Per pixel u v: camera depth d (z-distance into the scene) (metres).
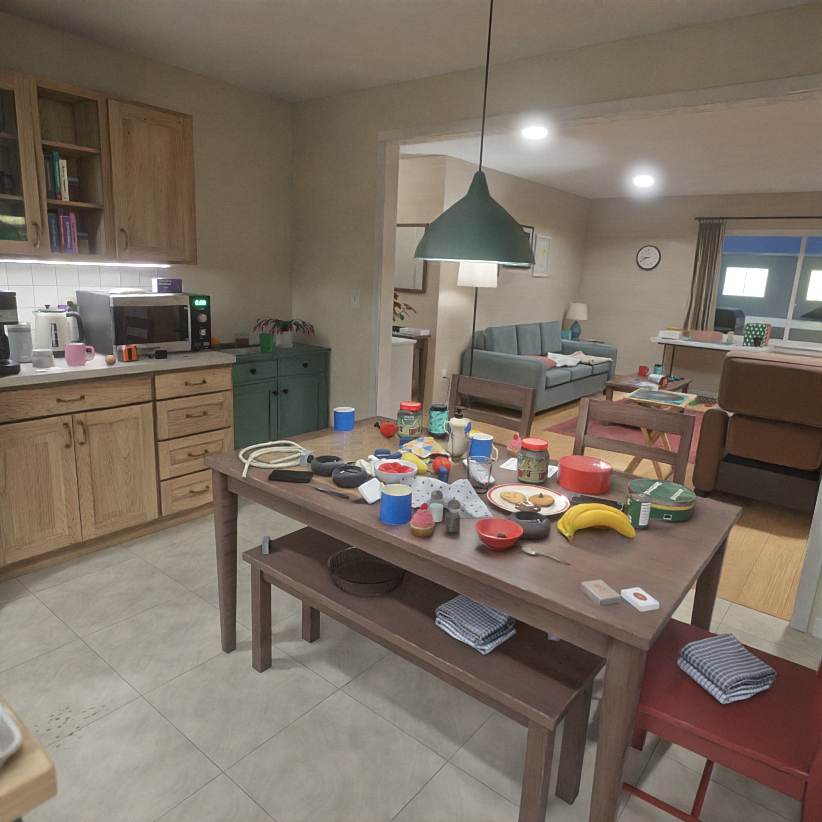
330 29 2.662
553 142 4.712
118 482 2.801
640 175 6.015
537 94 2.881
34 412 2.463
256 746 1.771
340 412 2.402
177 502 3.068
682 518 1.684
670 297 7.540
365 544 1.641
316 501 1.700
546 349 7.079
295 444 2.174
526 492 1.823
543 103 2.869
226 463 1.977
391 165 3.561
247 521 3.288
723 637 1.522
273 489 1.802
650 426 2.226
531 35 2.616
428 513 1.514
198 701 1.939
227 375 3.165
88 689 1.968
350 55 2.980
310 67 3.195
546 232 7.216
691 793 1.684
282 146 3.924
